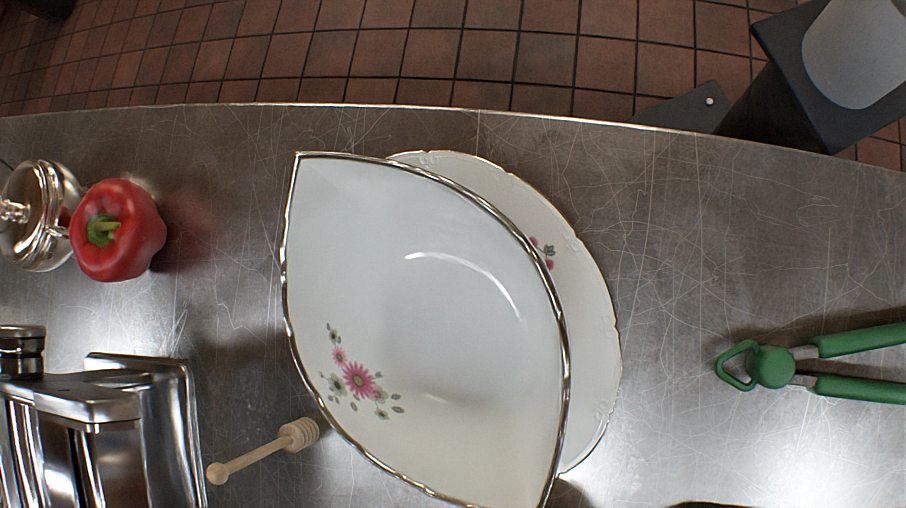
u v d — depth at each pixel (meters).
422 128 0.338
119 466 0.225
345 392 0.253
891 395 0.224
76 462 0.225
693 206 0.291
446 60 1.306
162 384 0.364
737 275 0.281
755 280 0.278
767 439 0.265
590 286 0.286
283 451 0.340
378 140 0.344
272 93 1.430
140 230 0.330
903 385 0.226
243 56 1.476
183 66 1.542
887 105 0.334
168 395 0.362
